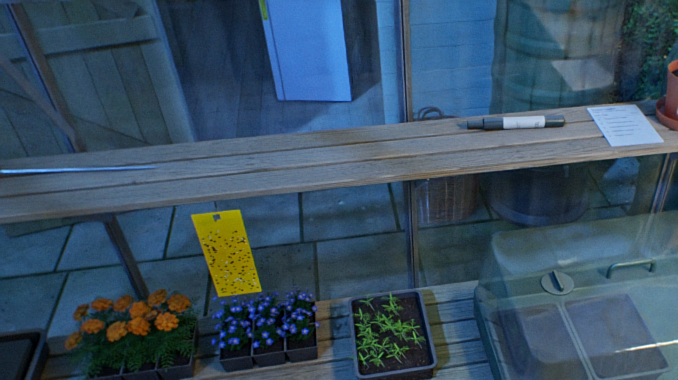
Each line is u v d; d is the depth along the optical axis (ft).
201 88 13.191
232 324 4.496
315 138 3.965
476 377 4.440
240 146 3.886
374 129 4.054
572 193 9.609
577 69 8.040
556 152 3.871
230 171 3.682
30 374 4.180
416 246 4.953
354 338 4.463
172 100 9.177
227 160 3.769
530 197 9.520
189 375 4.389
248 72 13.768
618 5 7.756
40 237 9.539
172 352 4.409
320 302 4.973
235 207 10.143
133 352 4.256
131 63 8.649
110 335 4.043
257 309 4.702
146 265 9.098
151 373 4.288
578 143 3.952
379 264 9.163
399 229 9.772
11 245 9.395
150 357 4.252
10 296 8.604
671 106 4.062
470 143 3.939
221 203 10.219
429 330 4.527
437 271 9.064
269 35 11.868
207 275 8.953
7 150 8.701
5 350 4.309
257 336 4.370
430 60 9.682
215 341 4.272
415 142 3.941
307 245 9.464
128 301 4.276
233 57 14.326
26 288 8.722
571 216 9.841
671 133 4.054
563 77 8.090
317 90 12.598
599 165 11.163
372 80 13.544
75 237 9.547
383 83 9.776
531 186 9.386
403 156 3.842
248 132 11.887
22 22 3.363
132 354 4.248
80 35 8.138
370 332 4.464
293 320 4.508
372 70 13.905
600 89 8.413
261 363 4.452
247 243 3.739
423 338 4.403
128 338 4.212
